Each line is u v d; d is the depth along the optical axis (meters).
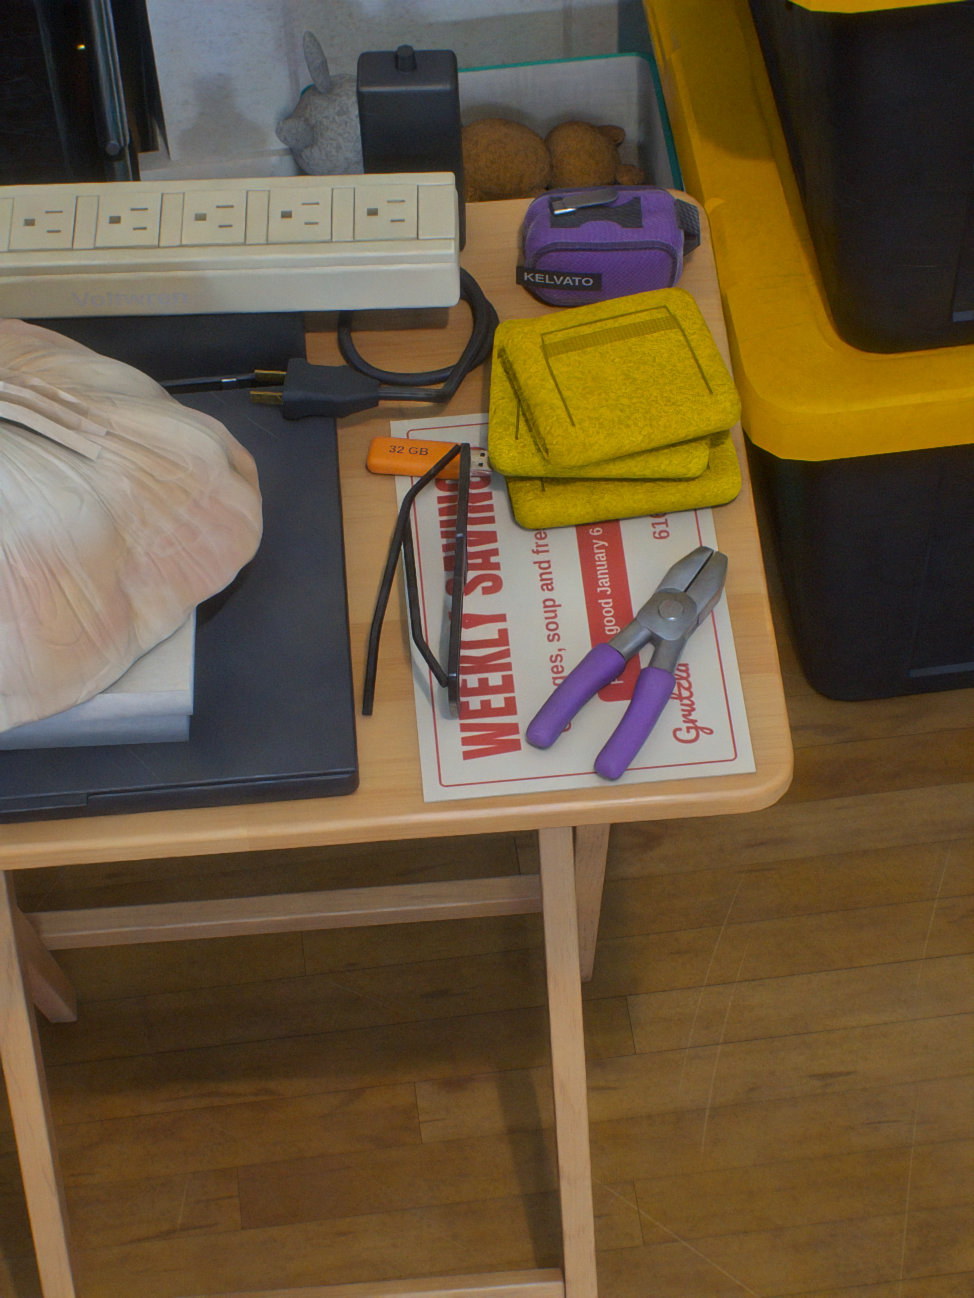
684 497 1.411
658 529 1.420
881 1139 1.976
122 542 1.284
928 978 2.047
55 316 1.459
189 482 1.296
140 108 2.583
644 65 2.237
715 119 2.026
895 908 2.081
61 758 1.330
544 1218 1.951
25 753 1.332
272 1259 1.941
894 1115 1.986
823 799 2.136
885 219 1.803
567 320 1.410
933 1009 2.032
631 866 2.109
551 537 1.419
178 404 1.380
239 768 1.323
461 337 1.498
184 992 2.061
